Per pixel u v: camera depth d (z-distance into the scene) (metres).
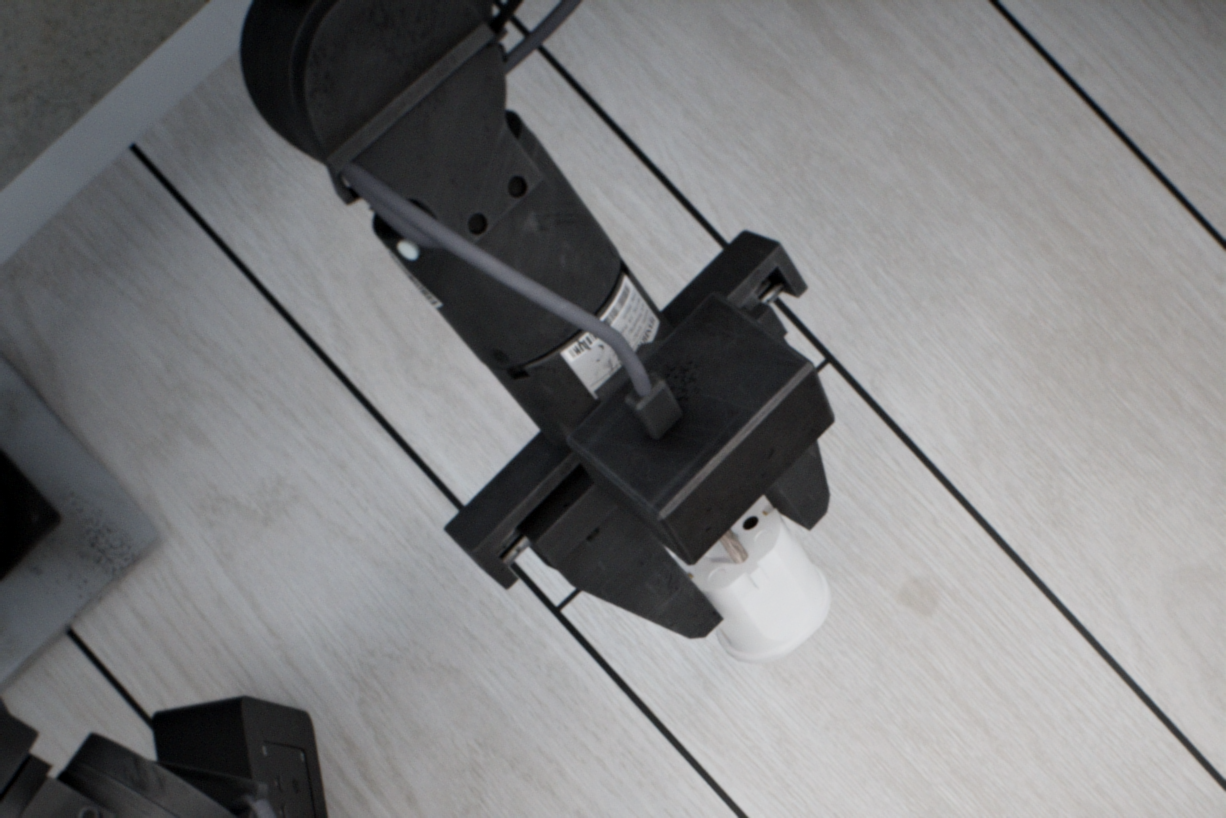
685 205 0.791
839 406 0.788
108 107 0.795
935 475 0.786
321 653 0.783
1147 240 0.791
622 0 0.795
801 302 0.789
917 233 0.791
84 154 0.794
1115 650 0.784
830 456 0.787
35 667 0.782
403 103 0.423
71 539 0.775
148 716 0.782
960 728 0.782
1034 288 0.790
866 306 0.789
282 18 0.434
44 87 1.640
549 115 0.792
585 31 0.794
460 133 0.443
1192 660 0.784
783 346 0.474
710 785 0.781
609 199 0.791
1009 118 0.793
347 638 0.783
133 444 0.786
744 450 0.472
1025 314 0.789
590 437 0.479
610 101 0.793
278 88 0.436
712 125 0.792
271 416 0.787
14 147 1.637
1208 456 0.787
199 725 0.681
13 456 0.777
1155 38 0.794
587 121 0.792
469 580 0.784
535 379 0.509
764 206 0.791
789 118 0.793
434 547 0.785
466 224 0.456
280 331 0.788
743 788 0.781
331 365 0.788
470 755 0.781
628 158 0.792
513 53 0.483
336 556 0.785
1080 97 0.793
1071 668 0.783
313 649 0.783
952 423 0.787
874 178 0.792
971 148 0.792
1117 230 0.791
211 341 0.788
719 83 0.793
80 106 1.639
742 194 0.791
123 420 0.787
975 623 0.784
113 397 0.787
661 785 0.781
